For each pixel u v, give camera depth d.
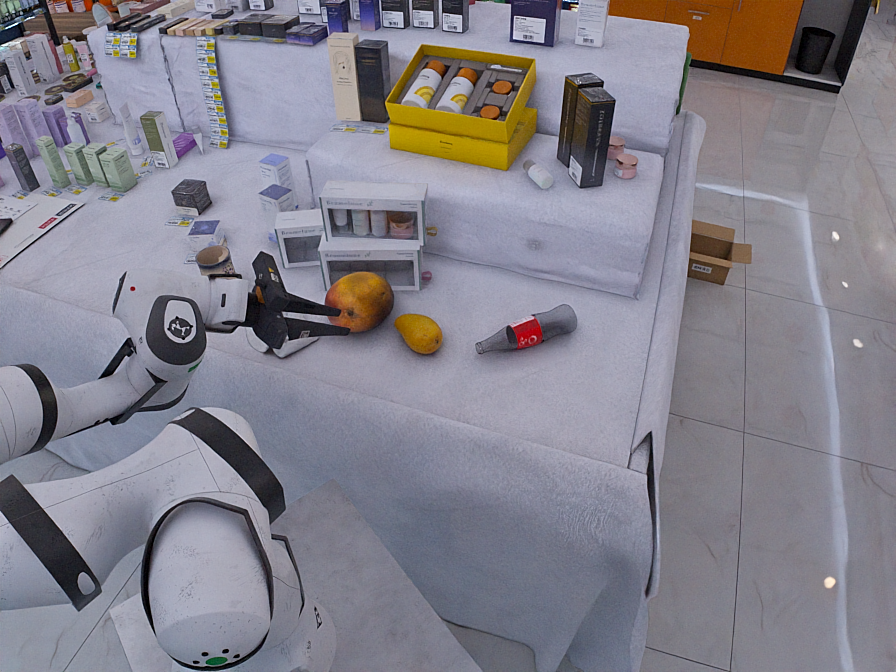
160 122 1.697
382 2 1.635
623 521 0.978
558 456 0.984
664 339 1.178
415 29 1.668
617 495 0.967
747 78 4.353
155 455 0.539
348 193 1.222
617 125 1.451
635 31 1.663
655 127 1.419
